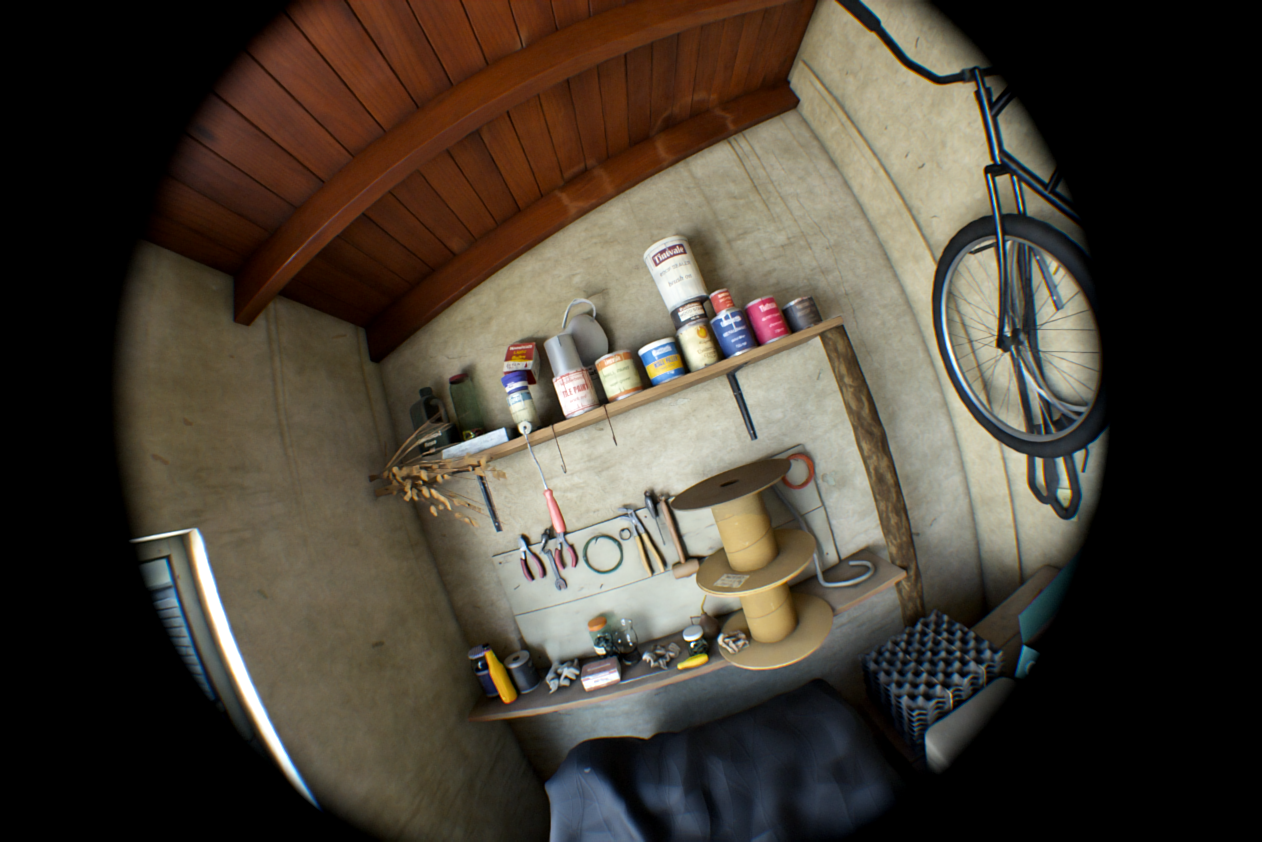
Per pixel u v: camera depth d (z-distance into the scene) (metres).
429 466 1.150
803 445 1.195
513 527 1.240
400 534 1.118
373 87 0.578
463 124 0.696
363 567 0.890
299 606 0.627
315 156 0.624
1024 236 0.489
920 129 0.826
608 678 0.959
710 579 0.954
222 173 0.483
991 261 0.783
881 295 1.226
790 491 1.164
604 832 0.500
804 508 1.153
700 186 1.325
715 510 0.968
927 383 1.175
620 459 1.238
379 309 1.273
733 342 1.009
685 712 1.114
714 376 1.140
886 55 0.780
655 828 0.477
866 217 1.263
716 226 1.302
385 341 1.291
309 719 0.493
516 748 1.100
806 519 1.148
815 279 1.253
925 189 0.929
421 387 1.321
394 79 0.592
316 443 0.889
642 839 0.454
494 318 1.326
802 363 1.225
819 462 1.184
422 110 0.695
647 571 1.149
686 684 1.129
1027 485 0.820
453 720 0.903
